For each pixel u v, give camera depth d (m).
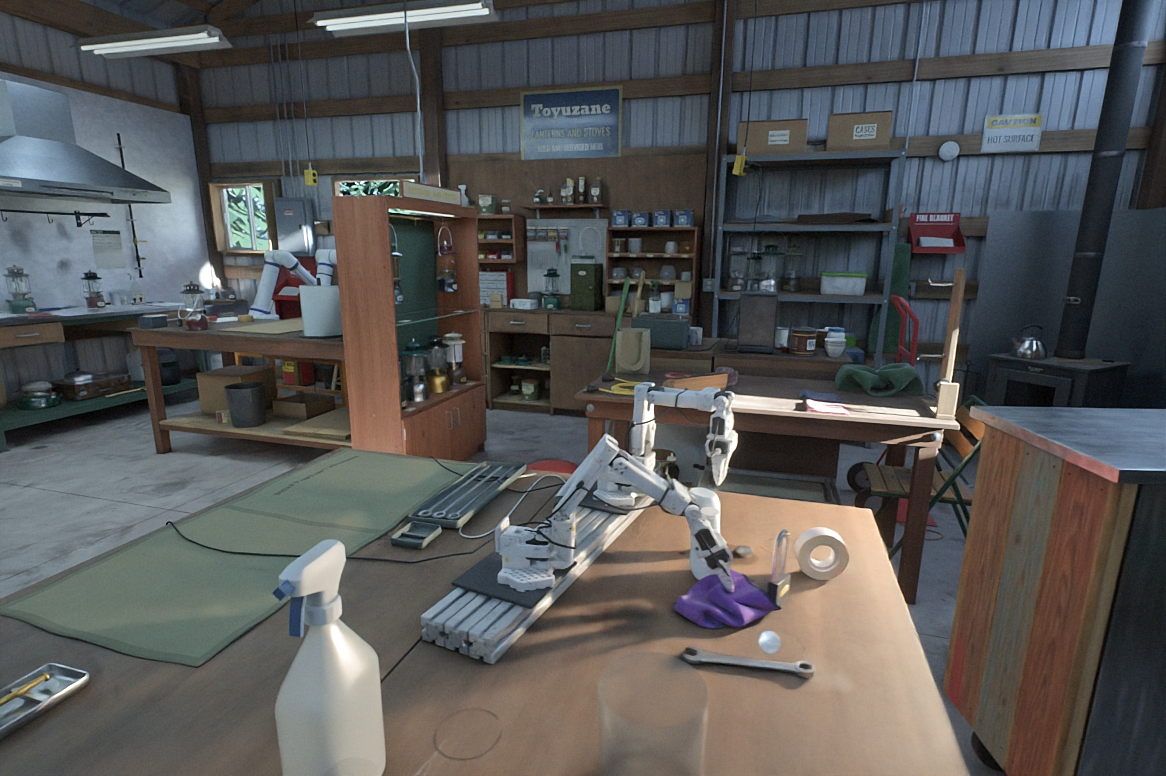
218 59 6.107
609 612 0.958
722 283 5.173
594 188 5.193
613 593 1.012
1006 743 1.490
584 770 0.668
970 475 3.975
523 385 5.417
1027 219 4.342
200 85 6.276
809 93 4.723
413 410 3.466
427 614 0.879
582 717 0.743
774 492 2.752
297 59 5.879
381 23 3.964
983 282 4.501
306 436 3.897
